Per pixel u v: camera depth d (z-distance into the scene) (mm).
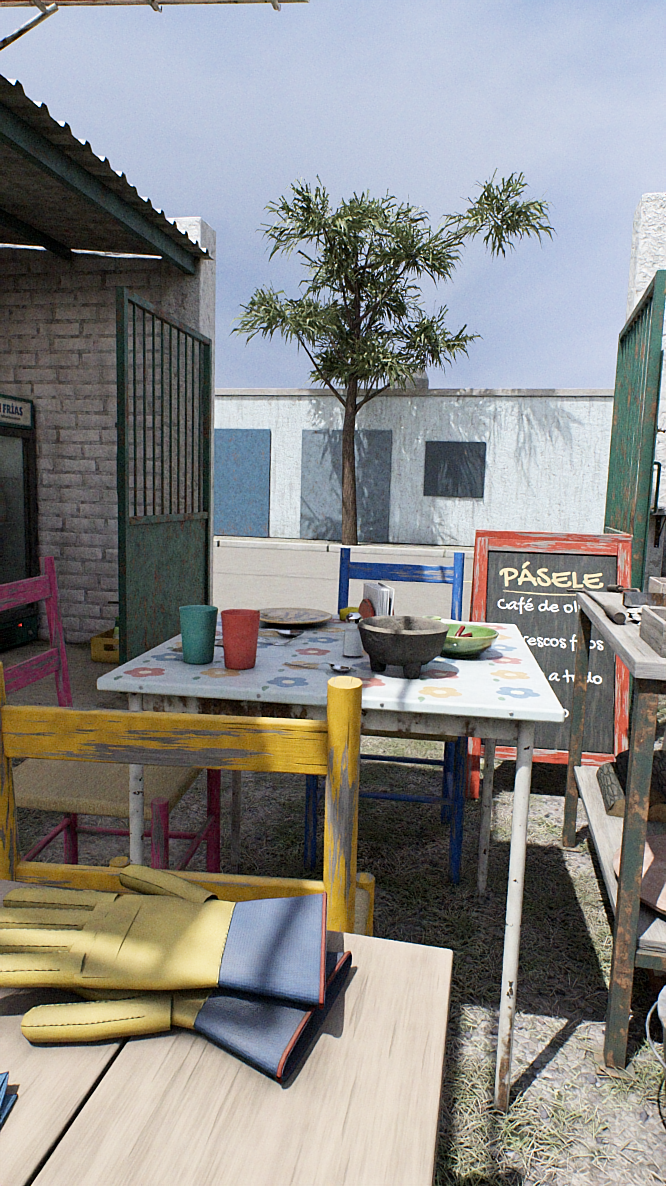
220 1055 461
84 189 3152
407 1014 502
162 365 3757
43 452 4724
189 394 4412
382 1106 427
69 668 4212
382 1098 432
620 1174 1161
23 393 4702
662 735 3317
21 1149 392
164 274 4354
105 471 4648
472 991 1578
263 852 2135
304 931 523
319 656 1440
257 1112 420
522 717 1135
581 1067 1377
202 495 4528
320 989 467
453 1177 1148
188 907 550
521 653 1523
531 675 1338
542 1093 1314
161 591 3897
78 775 1583
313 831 2043
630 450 3331
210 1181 377
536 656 2600
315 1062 458
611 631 1528
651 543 3958
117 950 494
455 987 1590
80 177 3118
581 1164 1177
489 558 2659
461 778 1958
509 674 1341
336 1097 432
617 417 3928
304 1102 428
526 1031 1465
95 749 742
